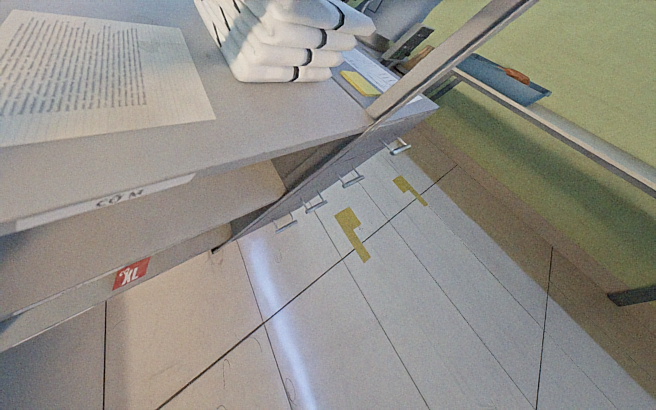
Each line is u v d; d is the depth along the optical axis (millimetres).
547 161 1490
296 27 344
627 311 1215
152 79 307
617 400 844
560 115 1478
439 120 1955
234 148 264
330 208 1064
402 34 1691
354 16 384
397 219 1154
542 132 1523
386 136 575
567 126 1261
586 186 1367
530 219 1505
